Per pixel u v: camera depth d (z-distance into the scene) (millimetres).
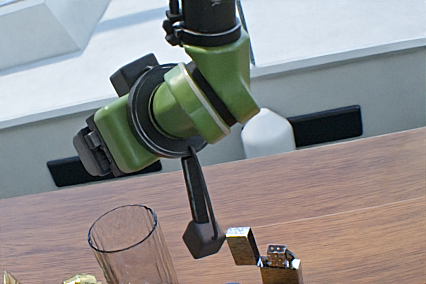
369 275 491
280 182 753
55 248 797
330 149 773
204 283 565
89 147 471
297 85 2532
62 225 838
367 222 549
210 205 414
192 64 351
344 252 529
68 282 569
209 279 567
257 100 2615
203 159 2856
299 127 2629
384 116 2524
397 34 2425
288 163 781
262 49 2740
